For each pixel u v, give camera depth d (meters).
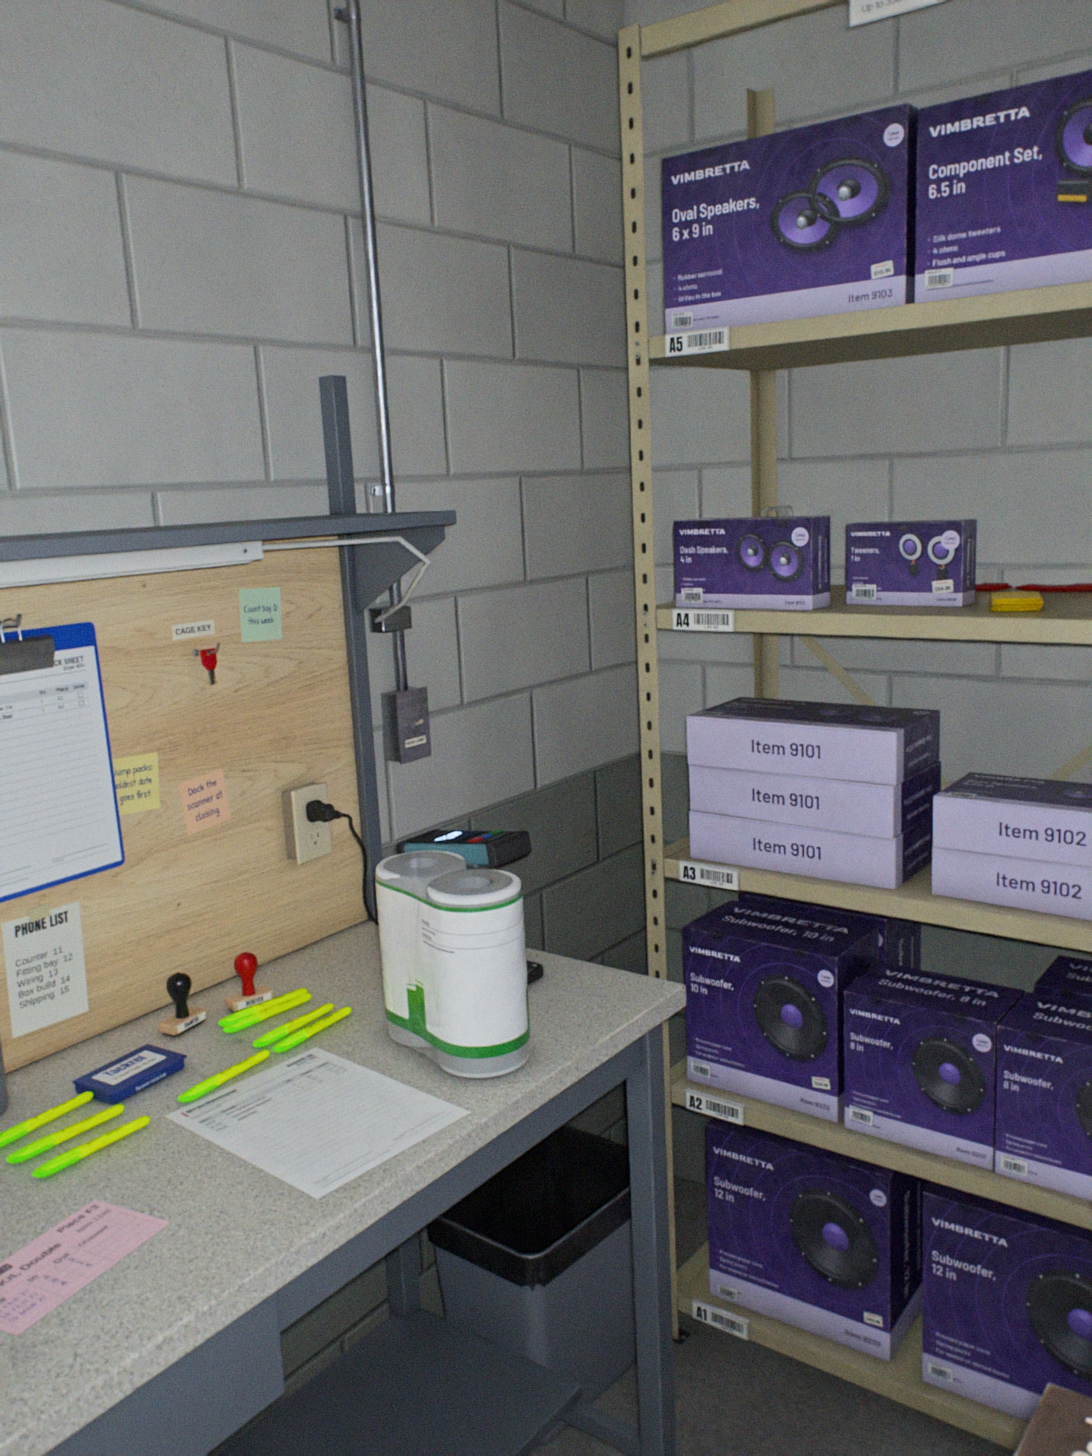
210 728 1.773
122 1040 1.649
